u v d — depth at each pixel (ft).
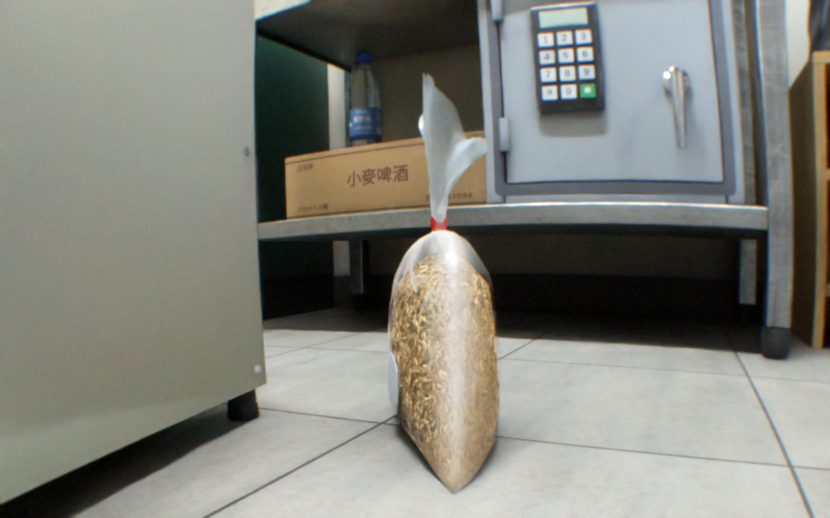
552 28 2.333
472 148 1.161
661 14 2.110
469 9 2.978
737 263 3.431
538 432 1.359
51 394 0.872
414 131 4.298
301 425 1.481
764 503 0.883
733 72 2.031
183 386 1.232
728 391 1.675
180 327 1.212
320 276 4.733
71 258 0.895
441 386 1.086
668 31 2.119
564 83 2.381
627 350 2.458
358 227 2.996
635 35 2.195
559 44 2.329
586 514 0.914
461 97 4.061
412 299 1.219
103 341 0.990
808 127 2.321
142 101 1.010
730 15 1.966
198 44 1.148
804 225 2.587
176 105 1.114
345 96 4.257
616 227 2.674
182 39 1.091
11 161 0.736
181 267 1.200
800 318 2.744
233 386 1.426
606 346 2.575
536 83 2.443
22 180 0.765
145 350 1.106
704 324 3.381
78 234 0.904
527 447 1.256
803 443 1.158
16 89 0.717
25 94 0.736
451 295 1.104
